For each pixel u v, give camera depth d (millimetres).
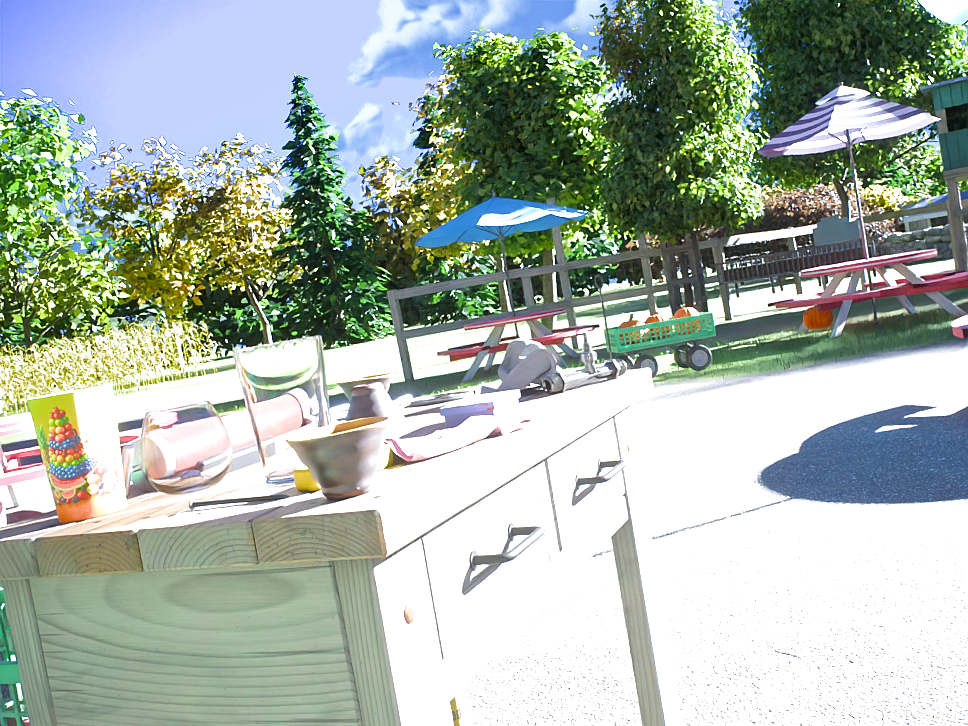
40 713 959
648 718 1478
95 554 867
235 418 1200
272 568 831
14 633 961
